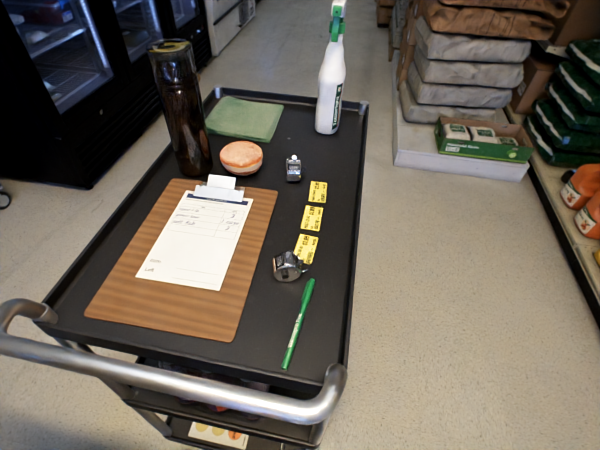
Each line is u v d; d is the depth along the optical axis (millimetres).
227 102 926
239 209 651
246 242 595
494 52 1924
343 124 885
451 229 1803
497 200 1971
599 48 1752
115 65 1957
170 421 1018
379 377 1267
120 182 2016
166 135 2377
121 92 2035
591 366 1309
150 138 2347
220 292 524
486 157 2018
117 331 480
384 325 1413
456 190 2026
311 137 839
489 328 1413
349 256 582
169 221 625
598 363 1318
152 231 609
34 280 1531
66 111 1690
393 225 1815
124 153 2219
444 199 1968
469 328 1411
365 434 1137
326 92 767
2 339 378
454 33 1931
